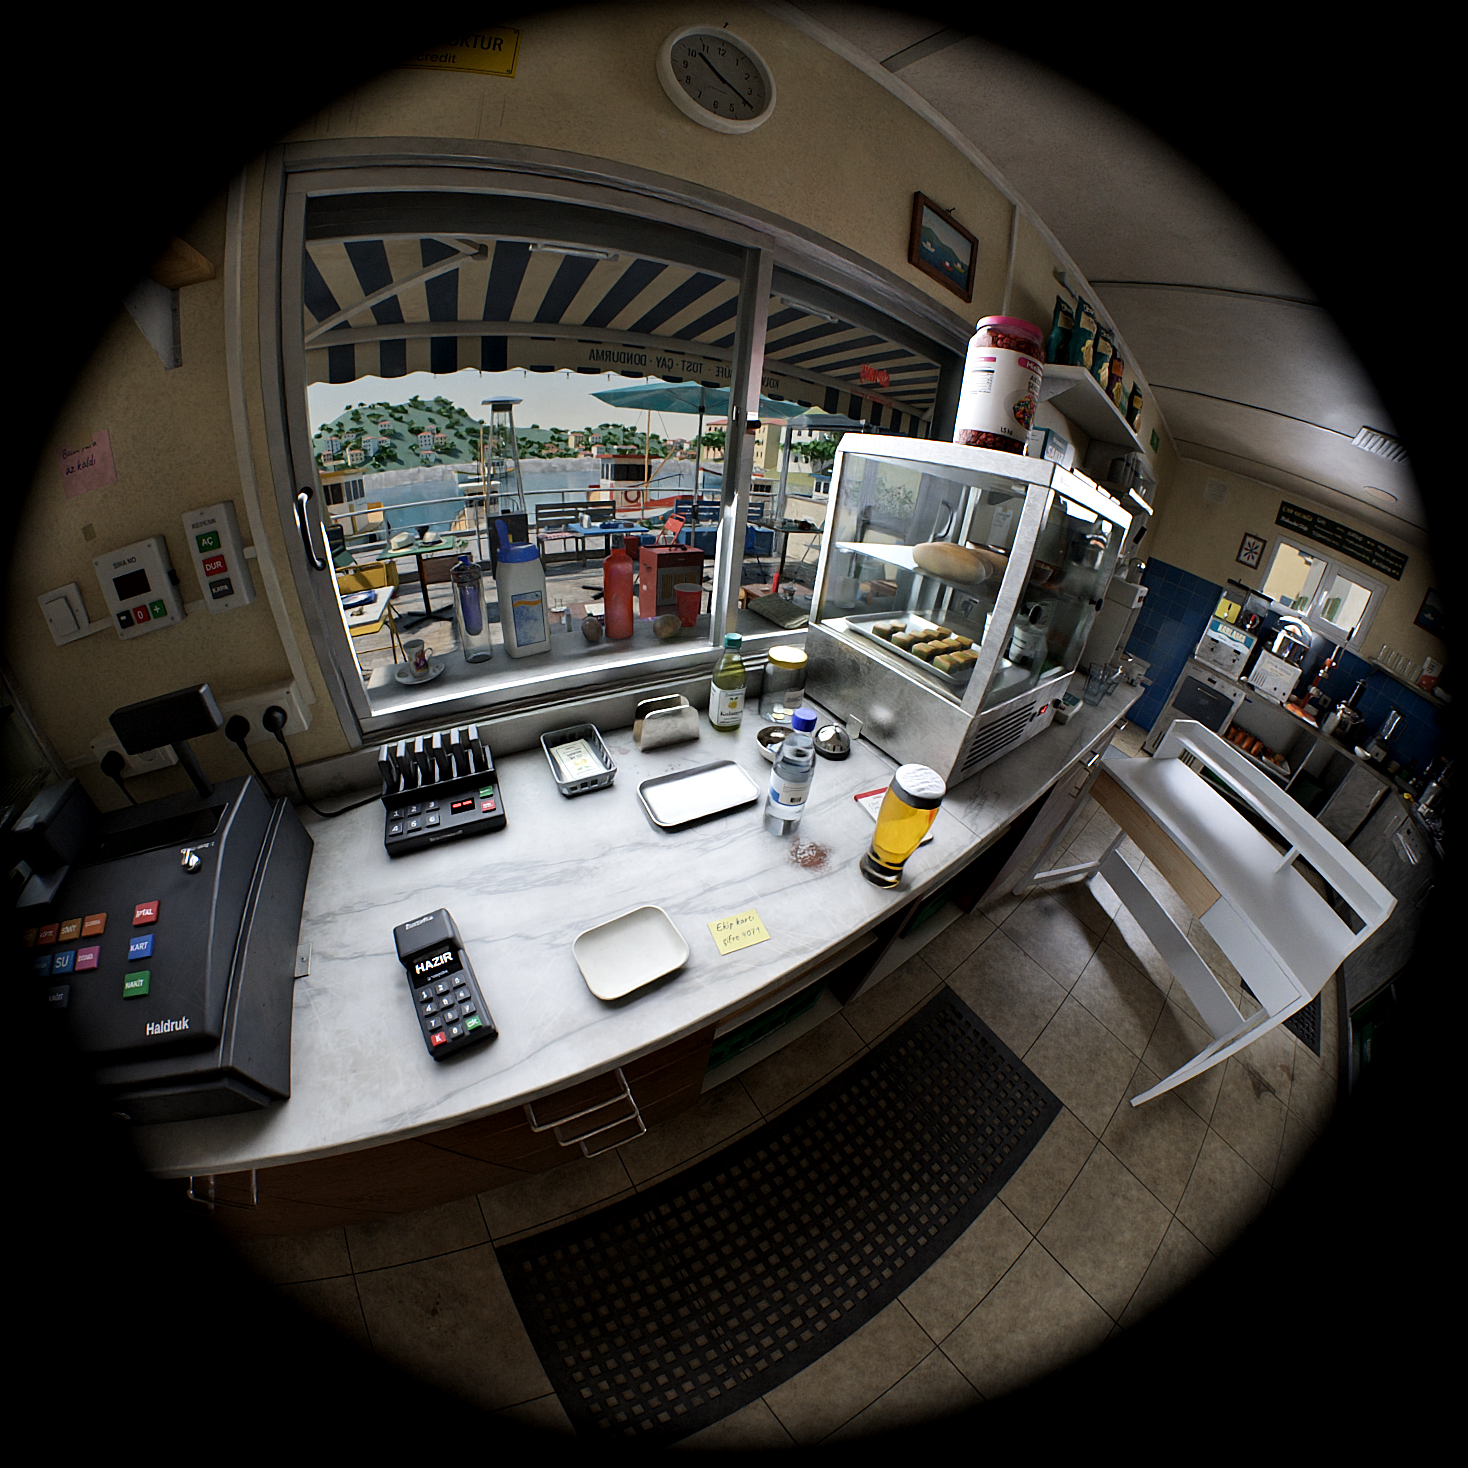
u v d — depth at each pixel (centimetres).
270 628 48.1
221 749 49.6
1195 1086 81.4
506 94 23.7
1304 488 140.9
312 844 54.1
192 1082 17.8
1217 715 222.5
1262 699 189.0
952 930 152.2
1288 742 199.9
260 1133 21.4
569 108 28.5
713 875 62.2
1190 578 254.6
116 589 28.5
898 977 135.8
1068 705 113.7
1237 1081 76.4
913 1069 106.7
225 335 25.2
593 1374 36.3
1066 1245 54.3
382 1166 35.5
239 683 48.0
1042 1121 86.9
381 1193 41.4
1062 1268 49.2
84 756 32.2
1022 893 167.1
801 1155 86.6
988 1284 51.2
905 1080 104.0
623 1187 77.3
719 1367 40.4
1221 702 218.5
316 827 57.8
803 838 69.7
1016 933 149.5
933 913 144.9
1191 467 225.5
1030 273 79.6
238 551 39.2
